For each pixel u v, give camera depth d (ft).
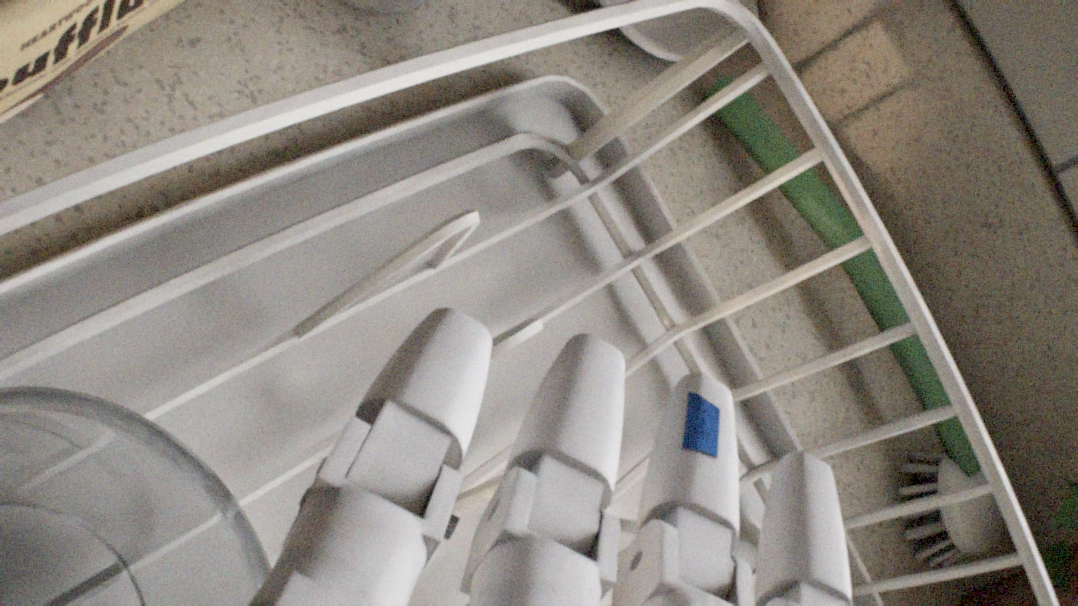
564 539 0.330
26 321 0.656
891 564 1.206
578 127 1.106
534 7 1.167
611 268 0.991
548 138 1.000
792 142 1.416
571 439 0.368
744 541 1.027
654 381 1.031
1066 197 1.248
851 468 1.219
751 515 1.048
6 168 0.698
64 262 0.654
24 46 0.578
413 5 1.015
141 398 0.695
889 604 1.175
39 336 0.659
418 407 0.334
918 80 1.312
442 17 1.064
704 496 0.384
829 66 1.411
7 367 0.594
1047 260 1.267
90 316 0.651
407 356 0.359
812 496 0.420
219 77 0.859
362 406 0.338
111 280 0.713
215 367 0.700
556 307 0.924
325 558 0.251
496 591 0.287
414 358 0.357
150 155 0.419
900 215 1.428
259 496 0.727
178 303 0.743
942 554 1.238
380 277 0.701
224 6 0.889
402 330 0.865
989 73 1.238
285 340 0.742
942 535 1.302
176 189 0.793
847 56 1.381
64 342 0.629
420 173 0.881
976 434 0.793
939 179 1.353
